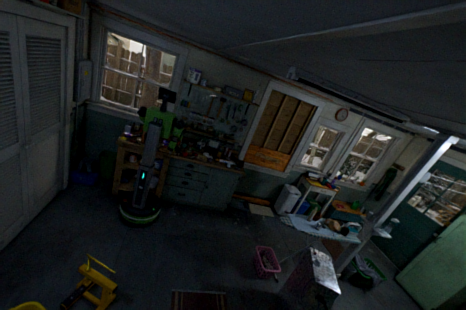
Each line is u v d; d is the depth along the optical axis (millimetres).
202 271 2498
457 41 370
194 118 3324
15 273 1856
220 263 2690
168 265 2414
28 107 1826
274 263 3004
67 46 2138
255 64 2945
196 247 2786
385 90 1067
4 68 1519
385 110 1774
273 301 2462
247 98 3215
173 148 2561
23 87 1716
